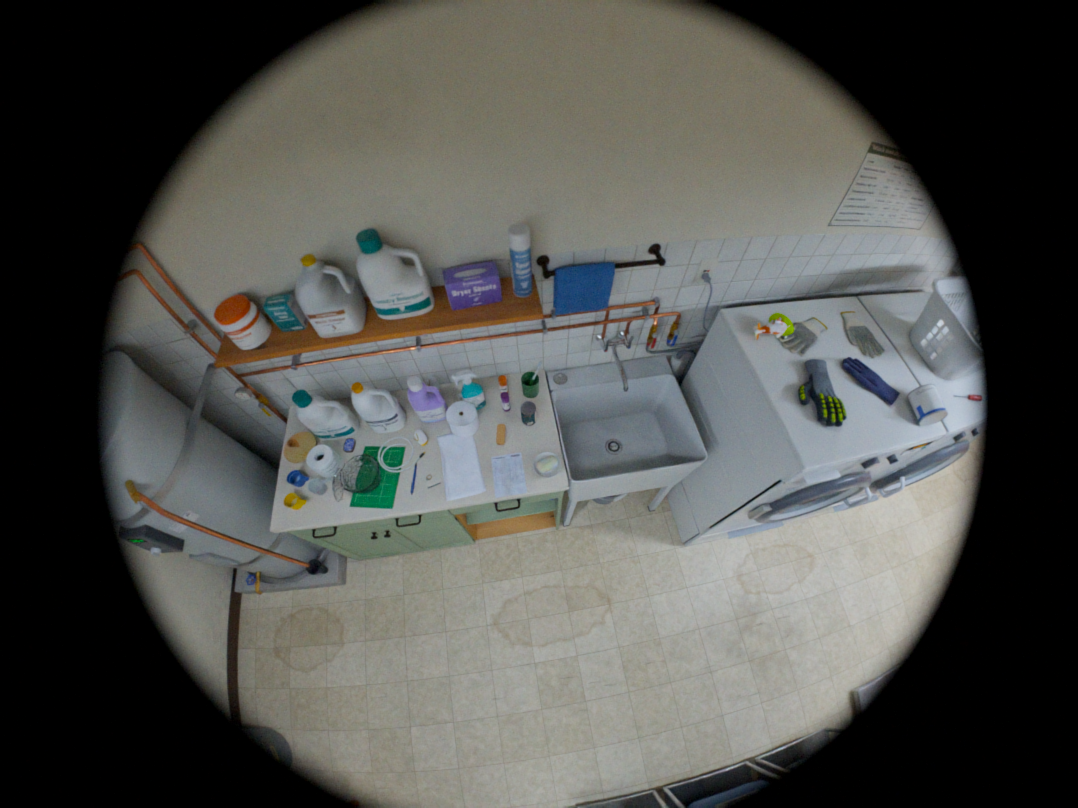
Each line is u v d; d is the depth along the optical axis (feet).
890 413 4.055
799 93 2.905
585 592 6.978
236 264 3.531
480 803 5.212
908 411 4.064
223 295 3.798
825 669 6.072
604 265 4.108
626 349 5.898
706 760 5.469
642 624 6.670
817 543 7.287
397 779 5.371
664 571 7.138
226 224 3.156
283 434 6.350
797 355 4.496
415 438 5.103
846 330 4.691
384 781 5.337
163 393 3.917
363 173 3.084
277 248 3.499
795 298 5.449
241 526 4.988
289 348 3.854
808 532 7.412
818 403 4.000
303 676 6.184
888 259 4.941
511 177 3.365
